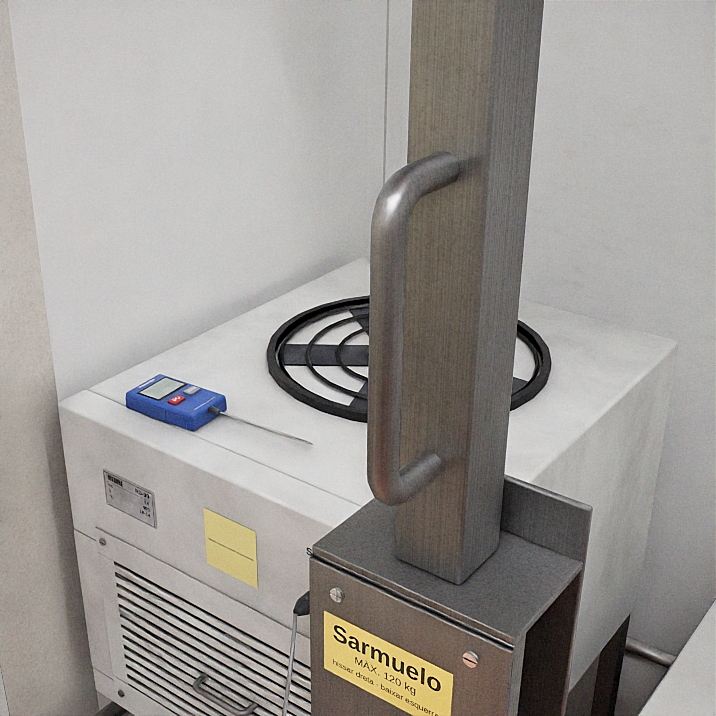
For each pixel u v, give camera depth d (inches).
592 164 64.94
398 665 26.51
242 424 48.28
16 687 54.65
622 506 56.55
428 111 21.33
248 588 46.08
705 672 53.69
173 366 53.43
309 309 58.87
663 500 70.45
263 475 44.47
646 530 61.90
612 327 58.38
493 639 24.41
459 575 25.48
